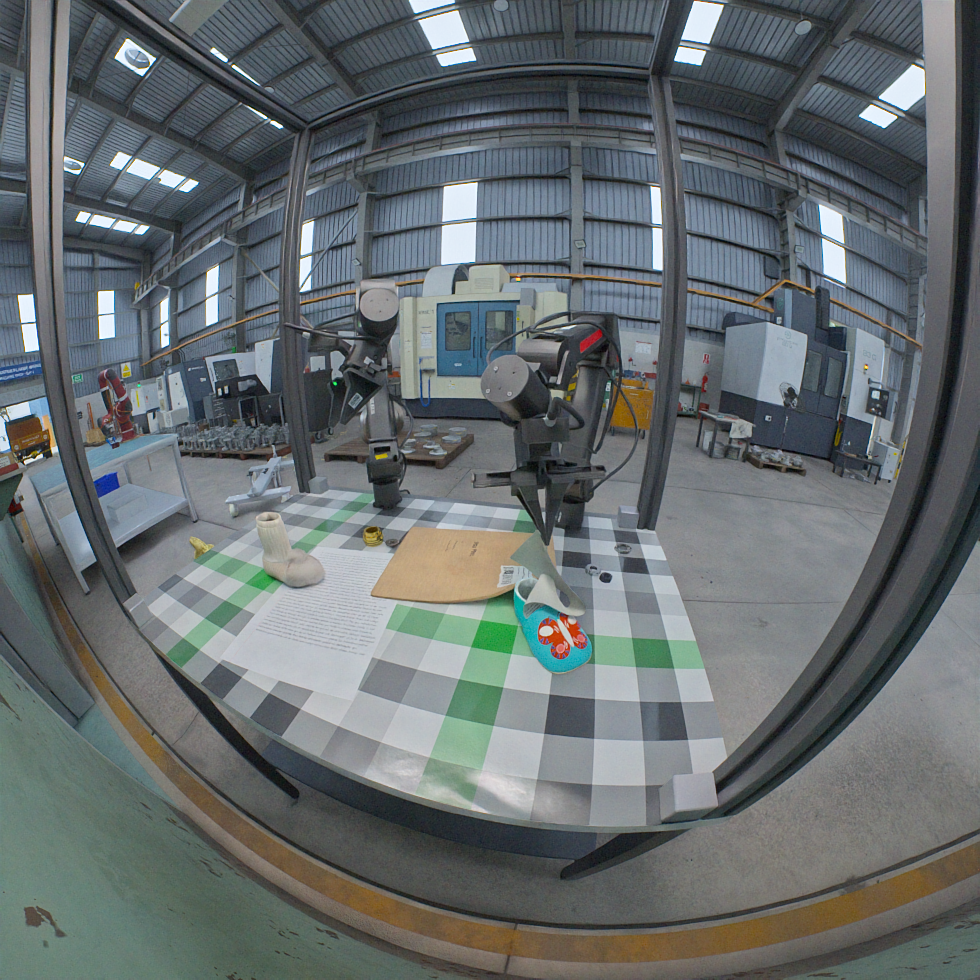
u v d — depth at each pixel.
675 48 0.184
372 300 0.437
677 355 0.527
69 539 1.264
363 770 0.233
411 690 0.327
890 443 3.743
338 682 0.324
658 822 0.182
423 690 0.329
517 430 0.422
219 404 6.194
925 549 0.065
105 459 1.381
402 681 0.338
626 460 0.604
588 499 0.638
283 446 4.020
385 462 0.687
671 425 0.579
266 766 0.572
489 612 0.452
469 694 0.328
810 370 5.576
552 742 0.274
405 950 0.285
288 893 0.358
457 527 0.675
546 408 0.416
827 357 4.110
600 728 0.285
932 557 0.061
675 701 0.304
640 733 0.274
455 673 0.354
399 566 0.537
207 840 0.366
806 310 4.448
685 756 0.240
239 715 0.266
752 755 0.158
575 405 0.622
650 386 6.341
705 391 7.638
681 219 0.418
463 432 4.262
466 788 0.229
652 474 0.624
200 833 0.378
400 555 0.567
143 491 2.223
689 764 0.230
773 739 0.147
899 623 0.073
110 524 1.574
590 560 0.572
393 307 0.448
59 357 0.166
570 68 0.293
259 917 0.173
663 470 0.616
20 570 0.603
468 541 0.618
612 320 0.553
